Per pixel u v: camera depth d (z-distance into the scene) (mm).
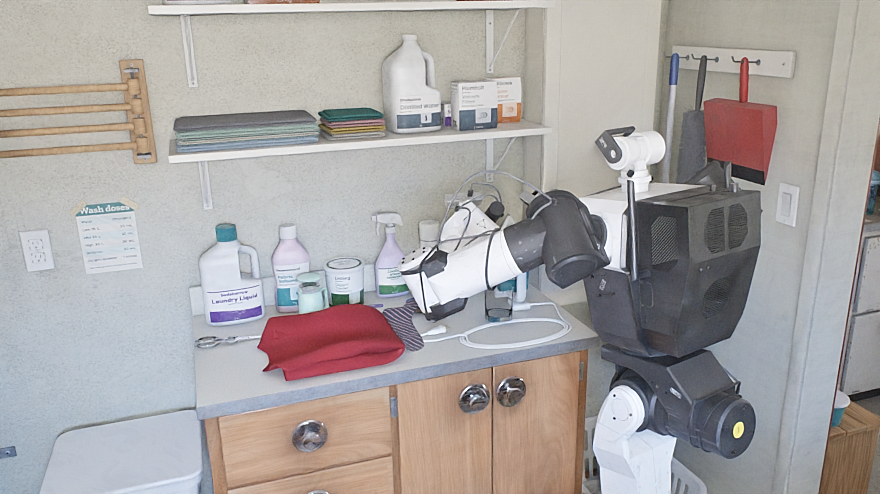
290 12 1891
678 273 1243
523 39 2275
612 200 1334
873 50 1782
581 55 2191
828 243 1916
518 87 2166
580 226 1262
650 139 1395
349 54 2111
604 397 2796
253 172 2116
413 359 1855
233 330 2053
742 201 1275
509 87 2155
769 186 2076
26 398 2085
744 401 1318
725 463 2409
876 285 3052
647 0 2212
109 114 1947
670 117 2354
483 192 2379
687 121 2238
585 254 1223
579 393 2047
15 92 1818
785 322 2079
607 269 1349
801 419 2076
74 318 2066
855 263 1970
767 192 2086
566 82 2200
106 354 2124
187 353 2204
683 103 2395
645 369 1399
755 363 2217
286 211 2181
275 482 1796
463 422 1931
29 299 2012
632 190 1250
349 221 2255
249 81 2041
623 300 1344
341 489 1865
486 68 2257
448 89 2240
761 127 1962
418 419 1882
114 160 1983
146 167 2016
